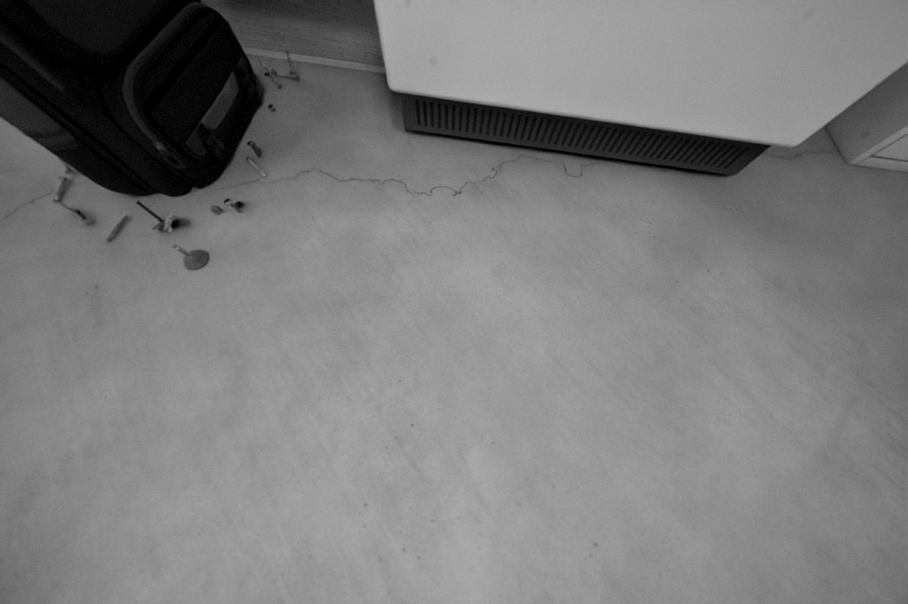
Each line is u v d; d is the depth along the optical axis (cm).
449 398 37.8
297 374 37.9
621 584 31.3
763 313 45.7
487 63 40.5
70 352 37.3
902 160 59.6
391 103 60.5
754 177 58.1
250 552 30.5
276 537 31.1
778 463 37.1
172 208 47.0
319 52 62.4
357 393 37.4
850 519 35.0
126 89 35.6
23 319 38.6
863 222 54.9
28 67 30.2
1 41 28.3
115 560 29.6
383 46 40.4
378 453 34.8
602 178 55.5
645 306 45.0
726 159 52.6
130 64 35.9
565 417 37.7
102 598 28.5
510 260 46.9
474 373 39.3
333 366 38.6
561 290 45.2
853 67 35.9
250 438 34.7
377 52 61.0
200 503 31.9
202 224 46.1
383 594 29.8
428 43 39.2
